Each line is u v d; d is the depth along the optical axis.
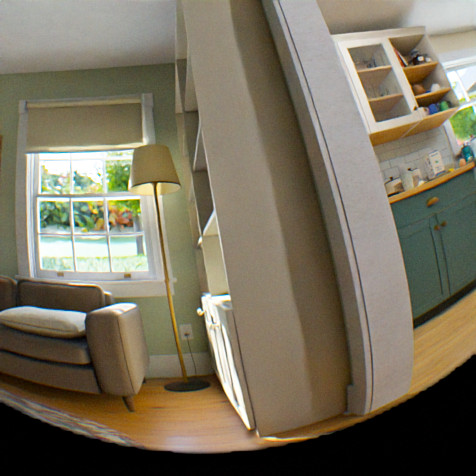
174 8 2.388
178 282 1.850
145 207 2.196
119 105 2.567
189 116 1.846
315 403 0.502
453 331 0.750
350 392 0.494
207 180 1.641
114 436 0.356
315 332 0.704
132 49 2.657
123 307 1.337
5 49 2.445
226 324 0.756
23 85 2.627
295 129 1.120
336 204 0.826
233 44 1.314
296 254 0.869
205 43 1.310
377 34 2.719
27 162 2.234
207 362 1.469
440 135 2.520
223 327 0.879
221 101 1.171
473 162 1.723
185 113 1.855
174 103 2.643
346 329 0.694
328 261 0.851
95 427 0.429
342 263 0.757
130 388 0.809
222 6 1.423
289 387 0.572
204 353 1.516
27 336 0.924
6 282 1.439
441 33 3.207
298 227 0.921
